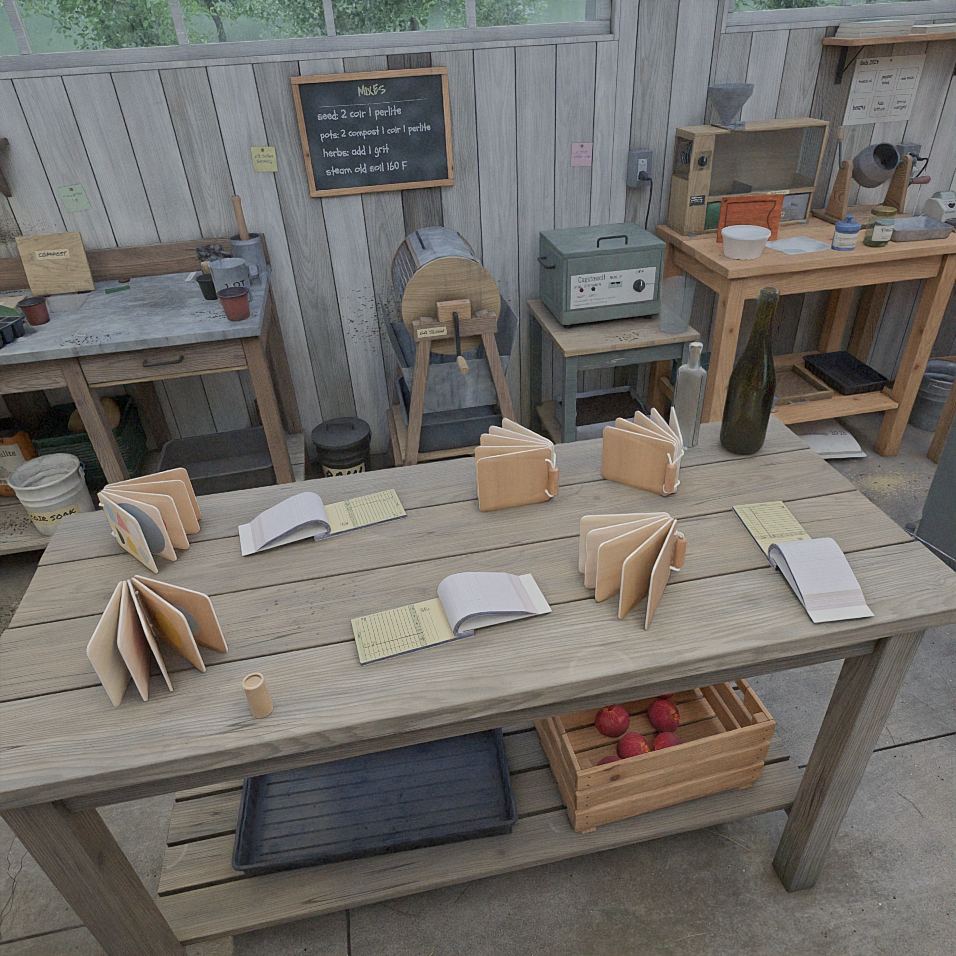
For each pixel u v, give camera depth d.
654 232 2.717
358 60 2.220
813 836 1.342
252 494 1.296
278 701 0.899
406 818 1.408
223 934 1.253
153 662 0.964
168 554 1.140
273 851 1.362
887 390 2.770
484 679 0.913
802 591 0.986
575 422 2.669
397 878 1.312
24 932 1.469
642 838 1.360
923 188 2.837
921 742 1.741
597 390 2.836
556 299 2.451
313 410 2.844
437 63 2.266
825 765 1.251
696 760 1.334
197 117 2.218
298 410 2.777
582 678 0.907
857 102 2.597
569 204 2.595
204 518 1.240
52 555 1.173
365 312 2.666
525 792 1.444
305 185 2.386
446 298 2.159
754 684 1.911
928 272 2.403
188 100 2.189
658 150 2.552
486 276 2.146
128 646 0.880
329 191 2.394
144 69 2.124
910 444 2.876
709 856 1.533
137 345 1.928
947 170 2.815
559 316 2.445
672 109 2.484
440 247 2.179
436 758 1.518
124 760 0.837
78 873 0.964
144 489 1.146
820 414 2.638
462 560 1.113
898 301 3.109
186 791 1.482
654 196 2.641
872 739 1.187
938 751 1.719
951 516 1.970
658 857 1.538
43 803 0.875
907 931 1.395
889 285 3.055
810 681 1.911
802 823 1.359
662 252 2.360
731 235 2.343
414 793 1.449
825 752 1.245
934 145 2.747
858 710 1.135
